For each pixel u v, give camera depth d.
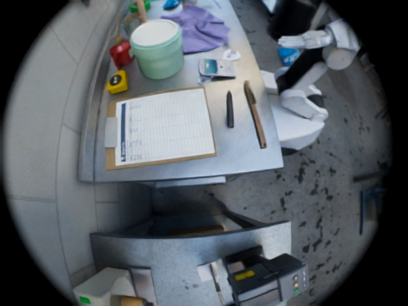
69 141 0.398
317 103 0.987
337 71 1.660
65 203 0.347
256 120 0.500
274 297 0.201
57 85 0.326
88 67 0.478
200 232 0.877
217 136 0.500
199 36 0.582
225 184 1.315
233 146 0.493
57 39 0.277
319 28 0.471
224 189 1.306
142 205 1.038
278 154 0.487
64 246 0.294
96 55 0.521
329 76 1.621
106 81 0.554
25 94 0.212
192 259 0.416
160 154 0.483
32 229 0.204
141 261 0.411
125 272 0.364
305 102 0.858
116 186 0.702
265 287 0.211
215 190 1.304
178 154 0.483
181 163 0.481
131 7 0.626
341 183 1.298
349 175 1.315
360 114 1.503
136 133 0.499
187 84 0.543
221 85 0.543
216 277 0.398
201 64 0.527
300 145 1.154
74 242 0.341
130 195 0.858
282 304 0.360
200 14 0.636
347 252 1.102
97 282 0.271
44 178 0.281
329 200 1.263
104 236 0.426
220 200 1.285
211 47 0.584
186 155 0.483
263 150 0.490
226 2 0.695
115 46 0.482
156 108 0.518
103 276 0.312
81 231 0.389
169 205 1.276
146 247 0.422
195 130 0.500
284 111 1.139
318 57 0.551
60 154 0.353
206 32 0.569
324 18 0.413
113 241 0.423
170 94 0.530
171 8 0.673
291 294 0.202
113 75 0.560
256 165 0.479
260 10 1.927
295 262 0.244
